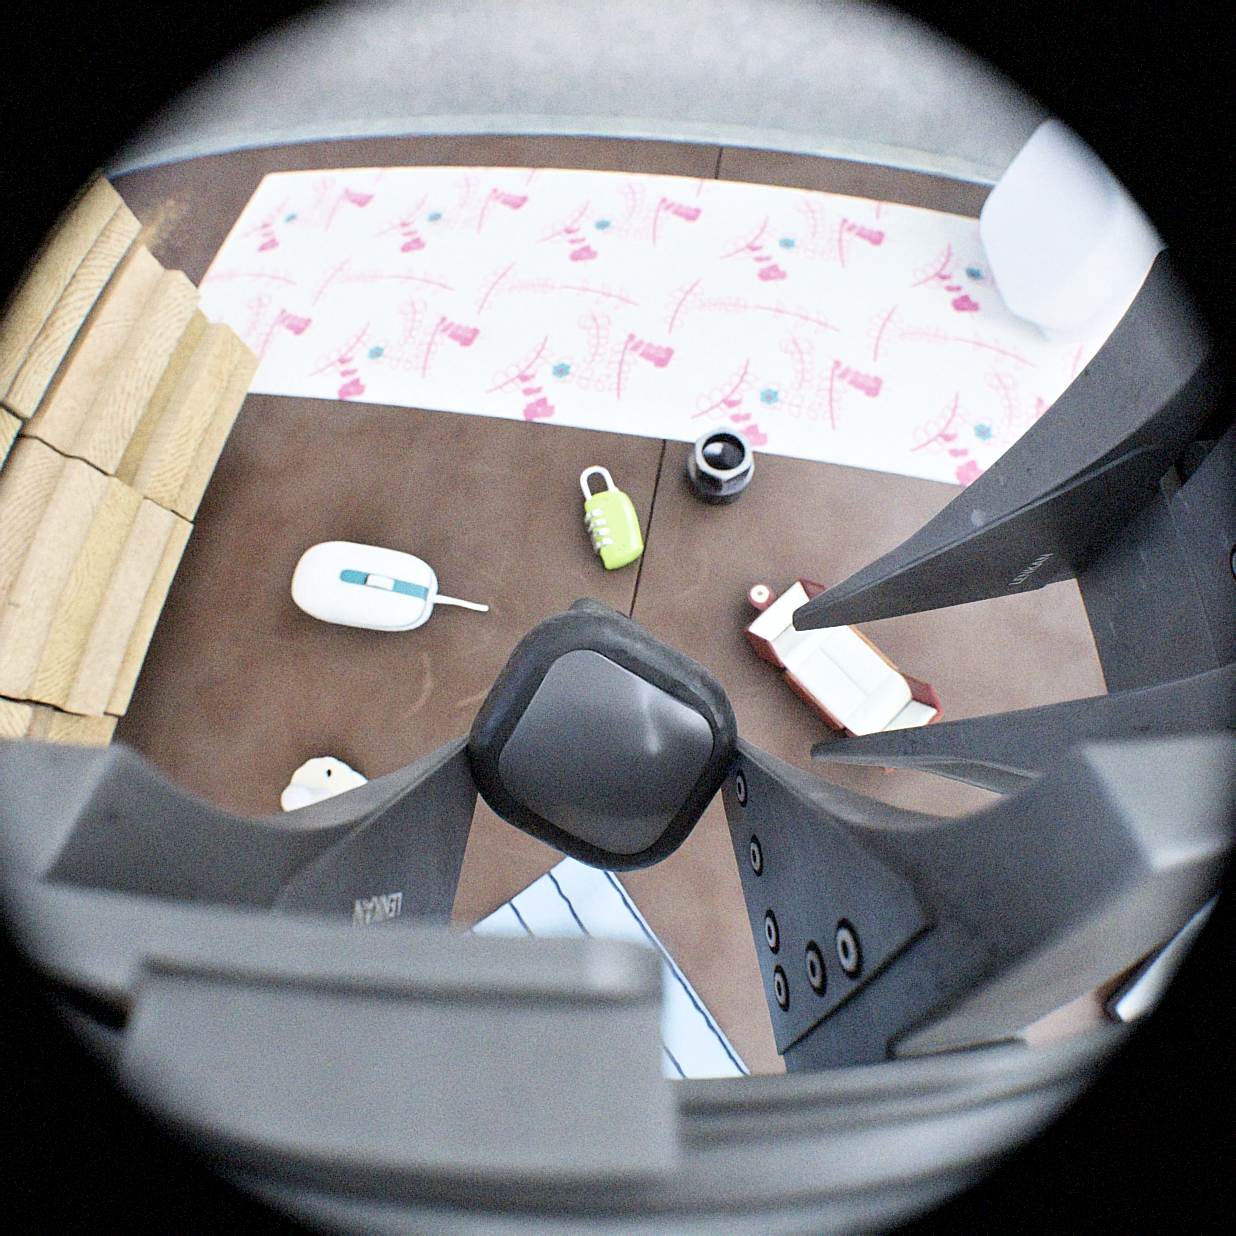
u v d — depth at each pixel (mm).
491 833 357
